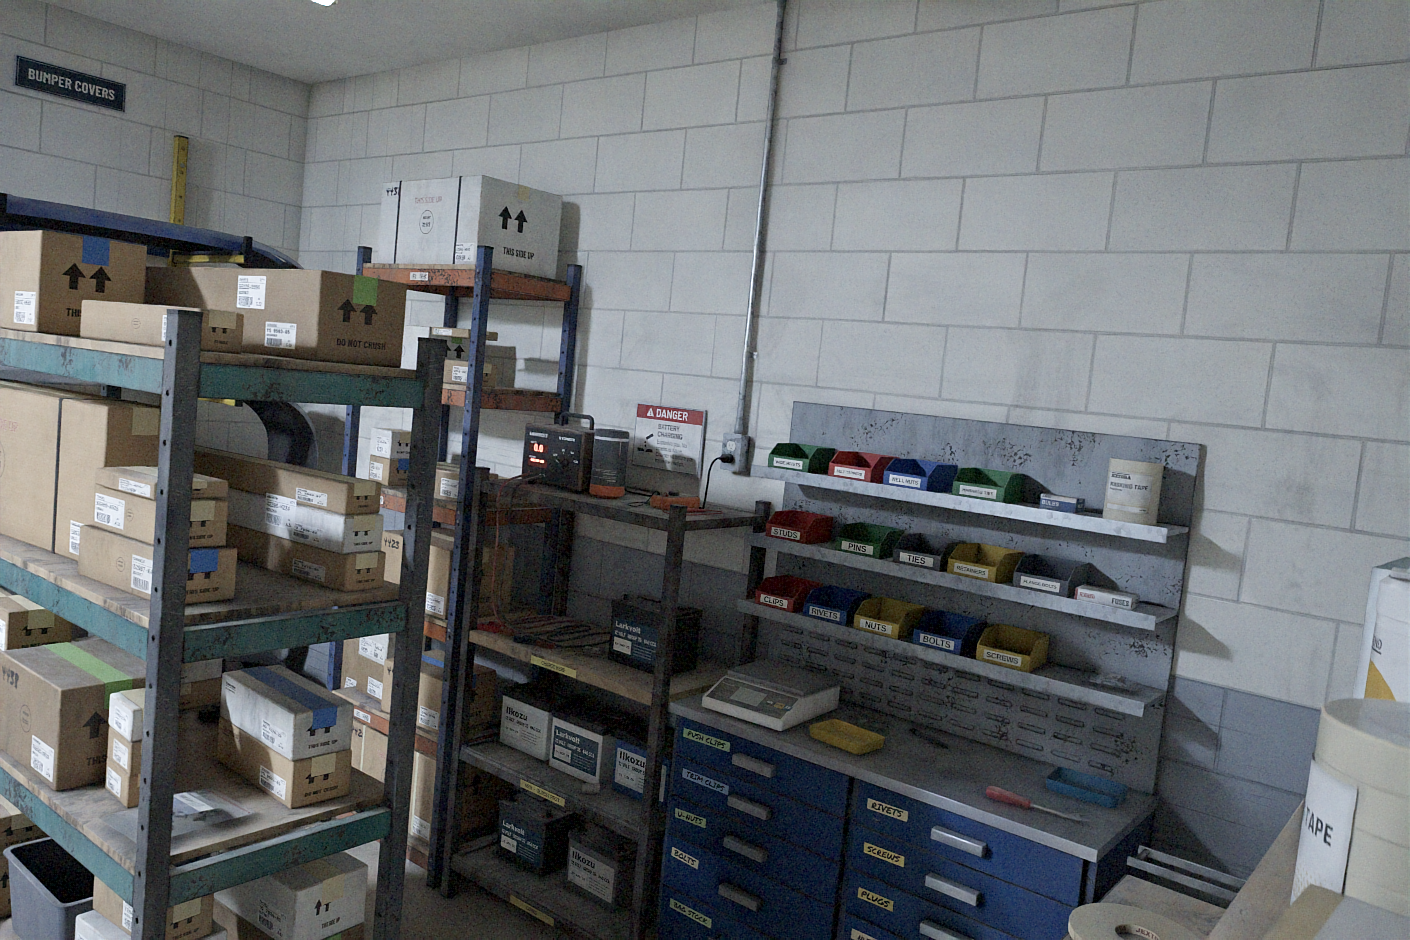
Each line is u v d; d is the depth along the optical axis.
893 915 2.507
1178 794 2.537
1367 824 0.532
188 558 1.735
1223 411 2.475
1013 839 2.324
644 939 3.039
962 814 2.386
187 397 1.605
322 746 1.962
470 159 4.168
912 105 2.973
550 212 3.727
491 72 4.089
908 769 2.573
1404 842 0.518
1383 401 2.278
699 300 3.450
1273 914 0.647
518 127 3.993
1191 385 2.518
